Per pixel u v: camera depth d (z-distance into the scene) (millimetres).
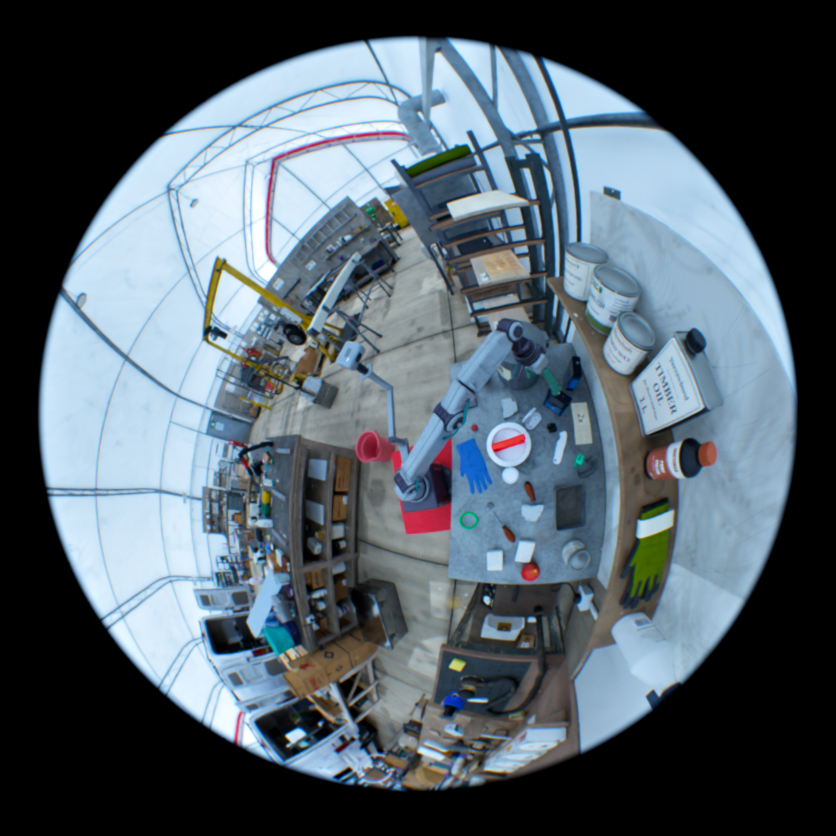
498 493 594
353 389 2648
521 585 570
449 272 2038
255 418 5959
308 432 2990
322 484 1667
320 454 1823
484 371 357
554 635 276
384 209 4690
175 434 2760
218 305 4028
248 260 4505
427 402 1927
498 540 529
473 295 1450
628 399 196
